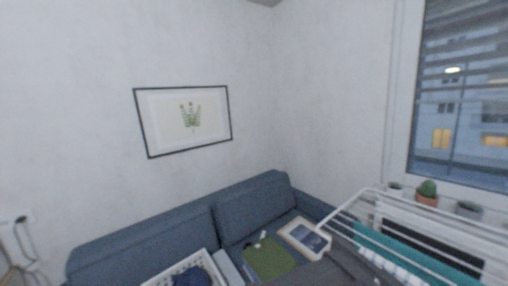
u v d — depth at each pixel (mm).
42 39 880
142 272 983
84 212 1059
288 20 1554
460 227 793
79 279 849
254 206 1433
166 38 1197
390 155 1129
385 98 1077
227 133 1552
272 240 1228
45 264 988
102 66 1024
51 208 974
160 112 1217
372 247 769
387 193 1010
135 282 960
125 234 1098
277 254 1117
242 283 973
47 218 970
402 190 992
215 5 1363
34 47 868
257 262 1071
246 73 1605
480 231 758
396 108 1043
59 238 1009
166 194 1326
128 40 1079
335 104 1346
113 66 1053
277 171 1835
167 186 1323
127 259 953
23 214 911
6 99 839
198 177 1459
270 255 1117
